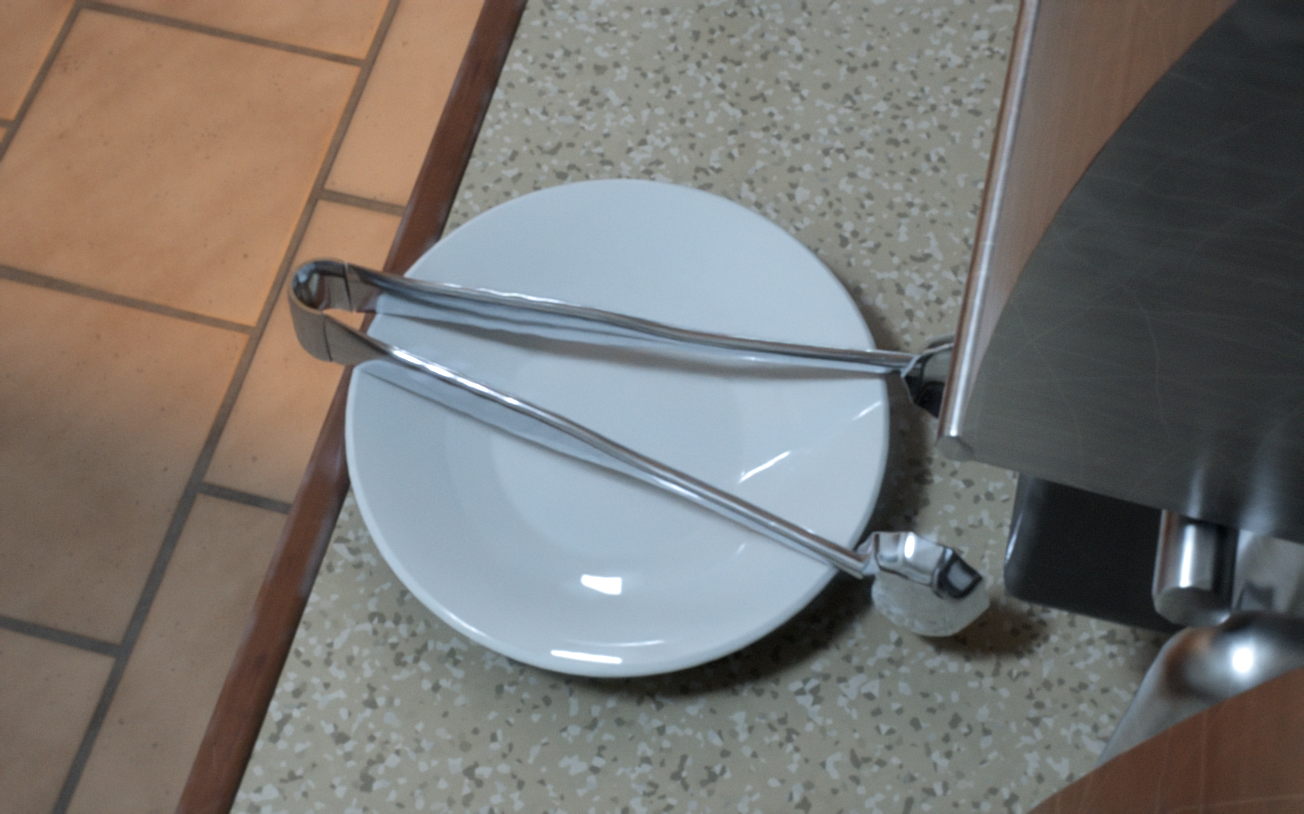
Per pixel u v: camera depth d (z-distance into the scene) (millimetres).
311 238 1719
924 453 536
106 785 1462
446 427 528
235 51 1831
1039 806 163
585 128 595
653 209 556
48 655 1516
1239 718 142
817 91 602
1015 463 255
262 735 495
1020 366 240
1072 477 254
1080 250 222
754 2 621
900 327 557
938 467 534
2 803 1455
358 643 508
